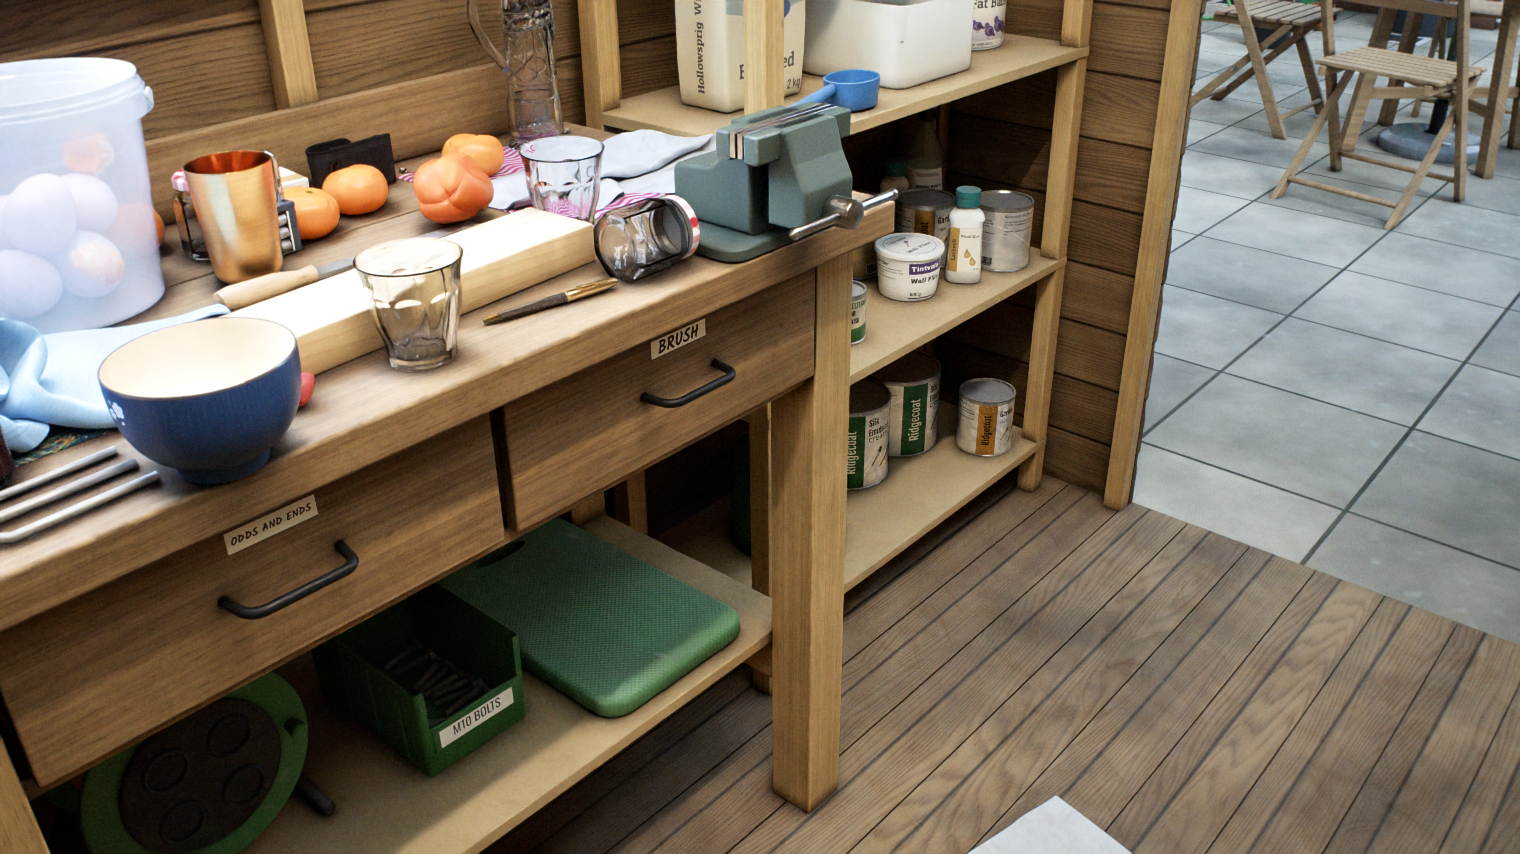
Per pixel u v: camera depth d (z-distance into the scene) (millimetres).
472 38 1609
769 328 1312
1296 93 5485
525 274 1141
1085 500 2470
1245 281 3503
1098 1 2110
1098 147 2213
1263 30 6295
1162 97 2064
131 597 851
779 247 1238
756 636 1645
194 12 1327
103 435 906
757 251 1209
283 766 1289
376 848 1325
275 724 1258
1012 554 2307
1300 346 3114
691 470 2245
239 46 1377
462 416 991
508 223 1195
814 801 1743
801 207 1169
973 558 2297
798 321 1348
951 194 2225
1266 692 1955
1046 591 2203
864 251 2159
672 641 1593
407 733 1408
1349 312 3303
